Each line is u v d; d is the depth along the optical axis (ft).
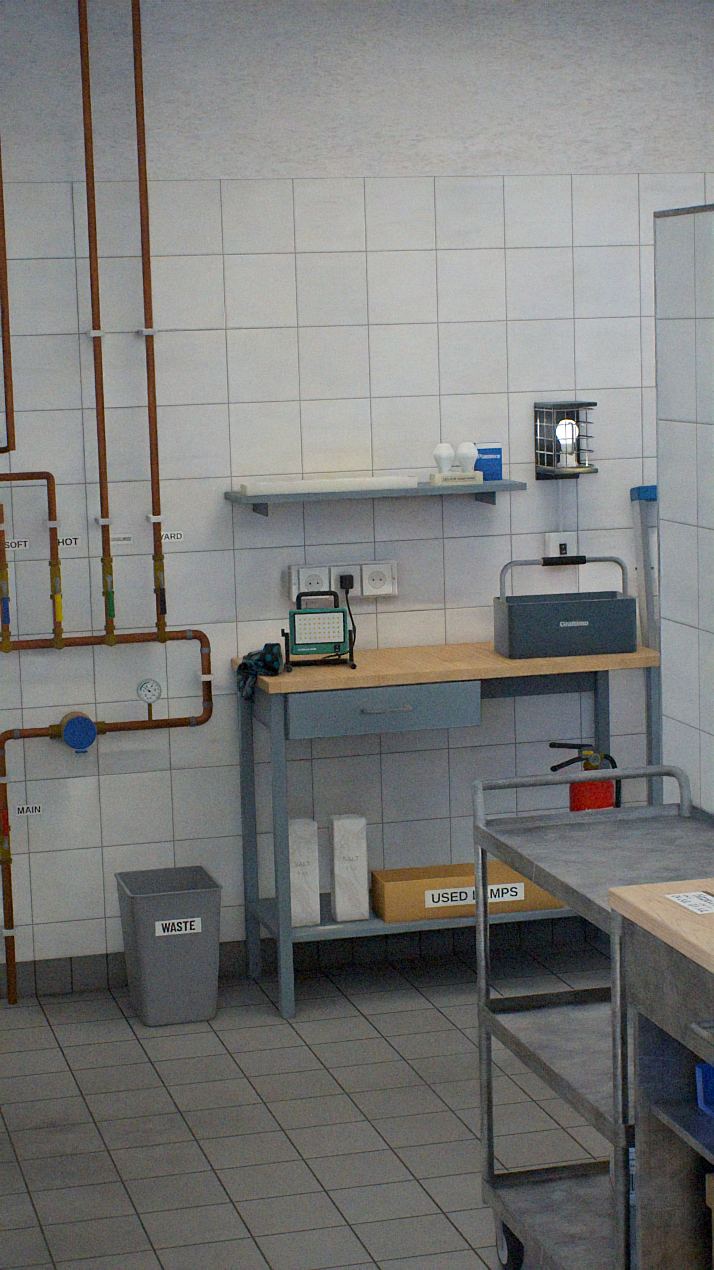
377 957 22.242
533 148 21.686
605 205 21.927
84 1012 20.892
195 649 21.457
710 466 14.872
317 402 21.464
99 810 21.414
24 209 20.596
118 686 21.319
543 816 14.876
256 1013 20.708
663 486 15.650
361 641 21.844
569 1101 13.257
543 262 21.843
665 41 21.881
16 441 20.822
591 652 21.032
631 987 11.746
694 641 15.301
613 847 14.232
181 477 21.232
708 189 22.163
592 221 21.914
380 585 21.638
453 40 21.375
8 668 21.048
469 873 21.409
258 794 21.773
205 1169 16.932
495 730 22.282
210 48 20.833
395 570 21.690
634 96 21.870
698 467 15.059
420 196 21.473
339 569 21.523
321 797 21.929
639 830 14.675
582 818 14.944
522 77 21.579
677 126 22.010
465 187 21.569
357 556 21.735
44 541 20.991
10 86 20.439
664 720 15.892
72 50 20.534
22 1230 15.890
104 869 21.492
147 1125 17.898
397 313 21.552
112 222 20.801
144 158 20.596
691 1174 12.061
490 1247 15.364
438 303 21.638
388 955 22.268
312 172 21.196
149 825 21.548
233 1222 15.920
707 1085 11.888
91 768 21.348
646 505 22.390
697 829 14.654
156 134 20.805
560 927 22.675
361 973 21.872
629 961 11.750
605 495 22.274
